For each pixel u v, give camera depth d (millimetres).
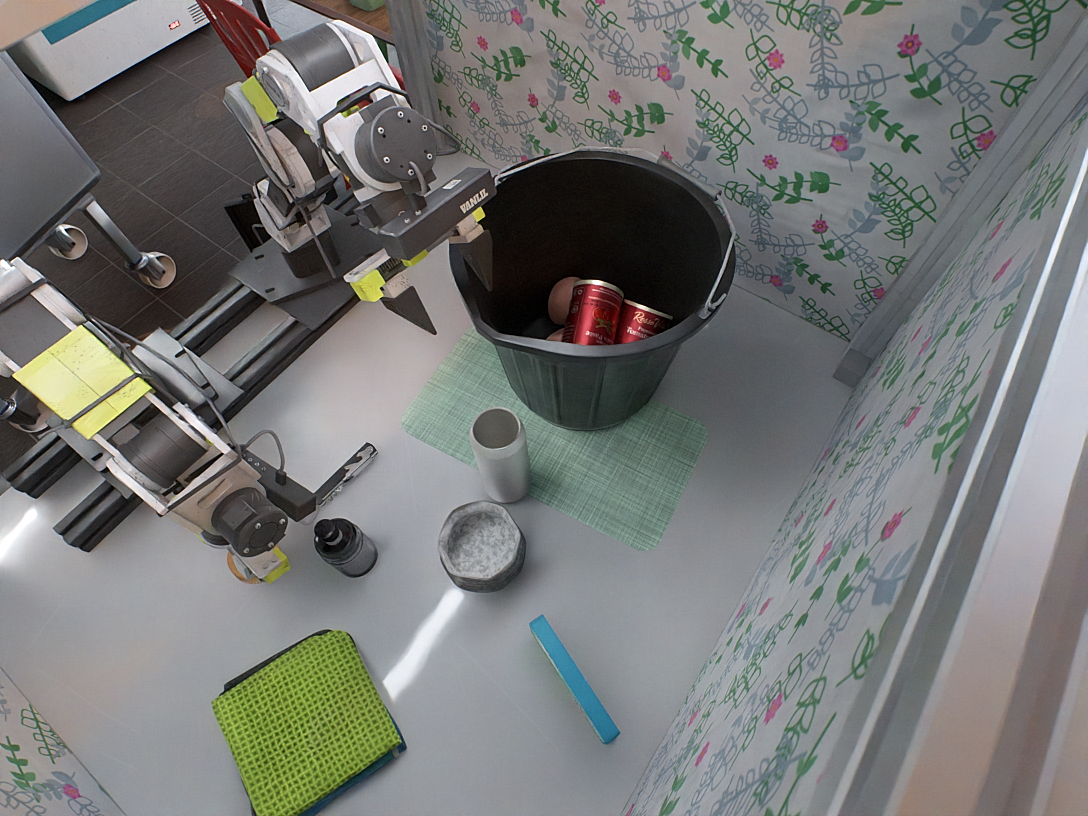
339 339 944
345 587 756
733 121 774
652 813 494
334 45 480
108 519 783
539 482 823
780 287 938
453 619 737
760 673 436
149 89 2728
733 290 990
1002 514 139
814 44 646
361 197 542
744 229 895
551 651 646
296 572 765
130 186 2403
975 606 129
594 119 908
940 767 114
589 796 646
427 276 1006
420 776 655
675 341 610
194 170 2445
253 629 731
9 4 230
